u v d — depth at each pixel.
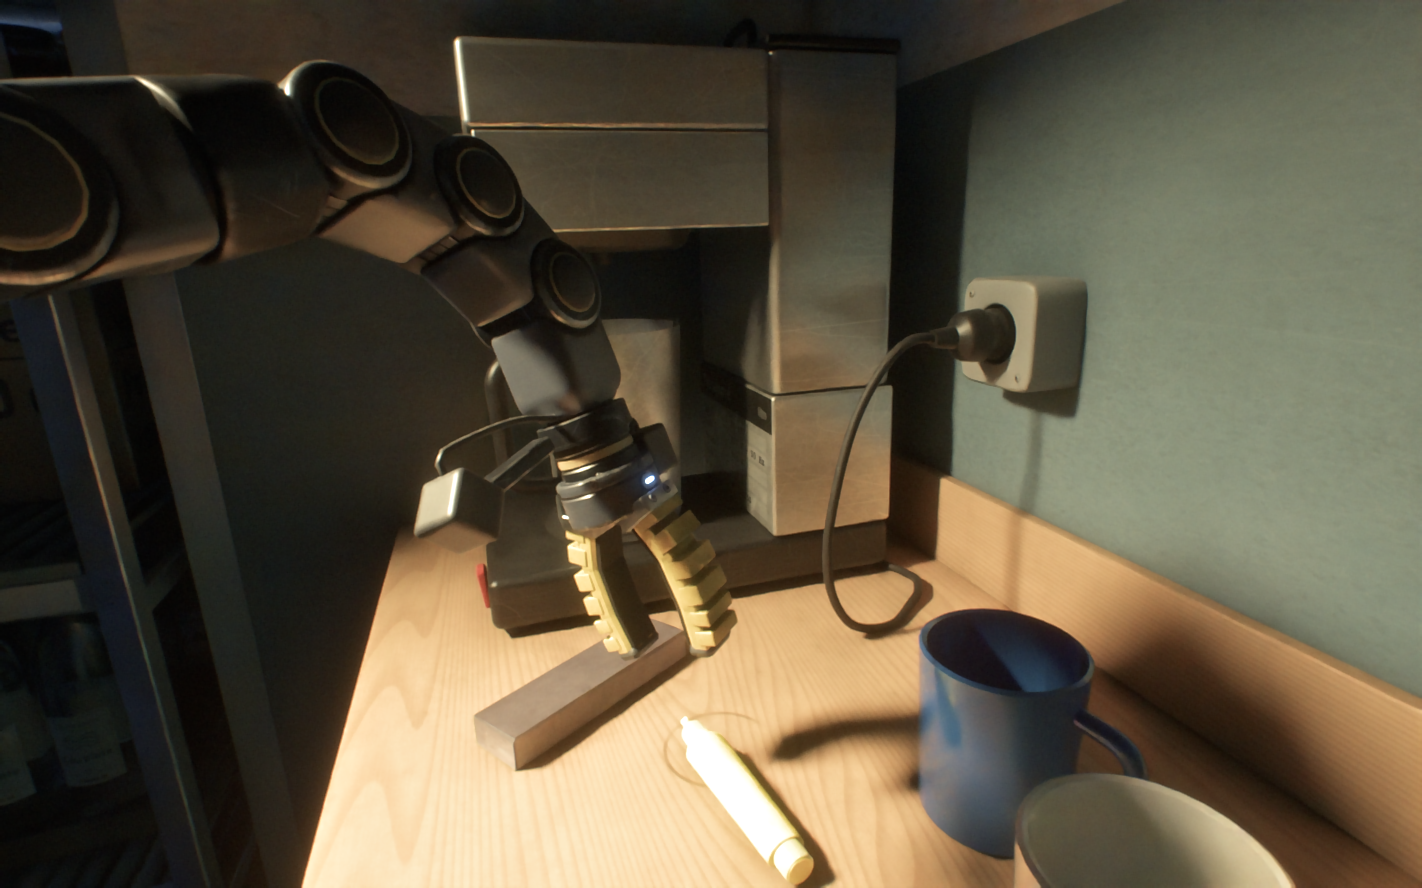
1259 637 0.386
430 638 0.564
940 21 0.597
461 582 0.658
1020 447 0.562
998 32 0.536
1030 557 0.548
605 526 0.369
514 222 0.313
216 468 0.733
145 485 0.828
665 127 0.501
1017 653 0.391
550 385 0.335
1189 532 0.432
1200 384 0.415
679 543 0.351
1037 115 0.509
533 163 0.480
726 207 0.526
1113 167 0.454
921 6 0.619
